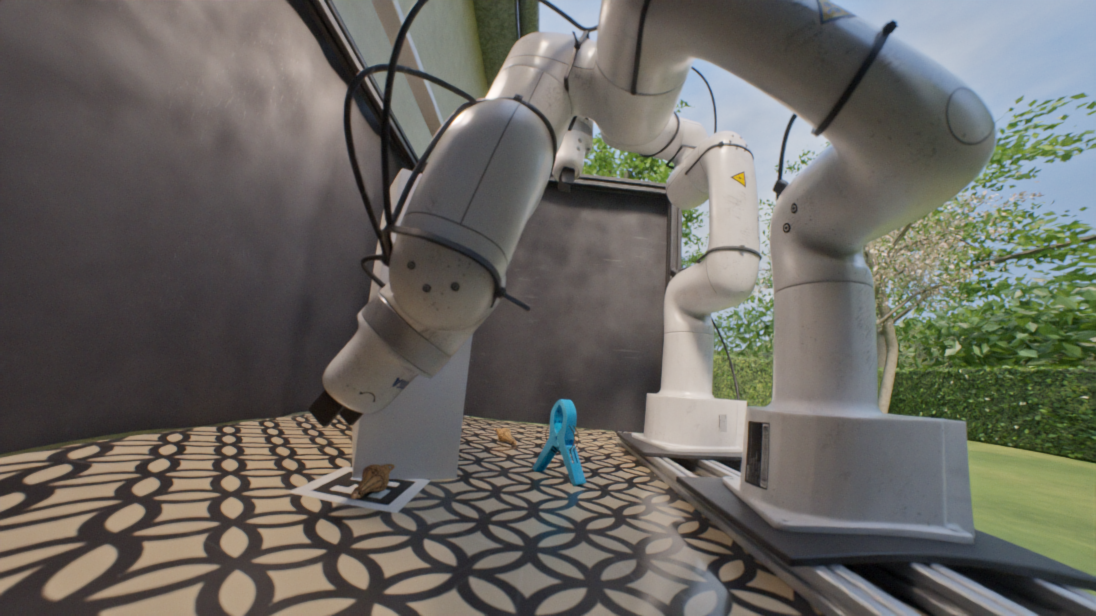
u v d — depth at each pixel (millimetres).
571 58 280
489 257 218
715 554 220
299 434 431
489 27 1830
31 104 223
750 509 240
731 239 454
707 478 331
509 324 881
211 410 389
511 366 865
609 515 289
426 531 224
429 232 204
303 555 167
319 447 388
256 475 264
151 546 145
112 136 262
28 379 232
